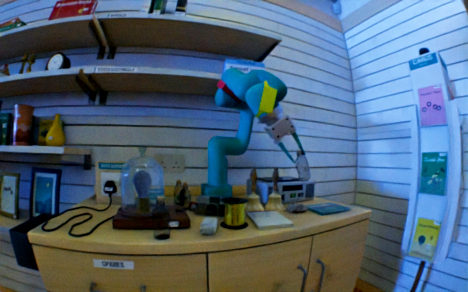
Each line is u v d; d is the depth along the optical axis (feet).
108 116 2.741
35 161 2.276
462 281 1.304
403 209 3.026
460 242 1.650
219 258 1.412
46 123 2.251
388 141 3.510
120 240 1.224
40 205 1.915
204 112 3.240
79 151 2.202
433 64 1.572
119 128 2.802
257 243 1.506
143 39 2.656
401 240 2.928
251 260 1.496
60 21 1.689
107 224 1.492
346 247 1.873
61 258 1.009
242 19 3.490
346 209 2.171
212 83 2.671
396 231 3.097
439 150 1.638
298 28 3.943
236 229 1.654
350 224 1.891
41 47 2.078
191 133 3.170
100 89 2.514
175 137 3.088
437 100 1.599
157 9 2.203
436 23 1.881
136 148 2.889
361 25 3.805
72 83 2.181
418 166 1.891
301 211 2.119
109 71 2.050
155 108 2.987
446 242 1.366
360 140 4.334
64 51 2.409
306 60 3.963
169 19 2.230
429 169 1.760
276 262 1.572
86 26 1.990
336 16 4.552
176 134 3.093
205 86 2.791
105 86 2.505
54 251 0.993
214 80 2.557
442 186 1.534
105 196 2.155
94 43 2.484
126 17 2.031
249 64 2.896
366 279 3.543
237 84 1.978
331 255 1.795
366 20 3.609
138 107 2.899
